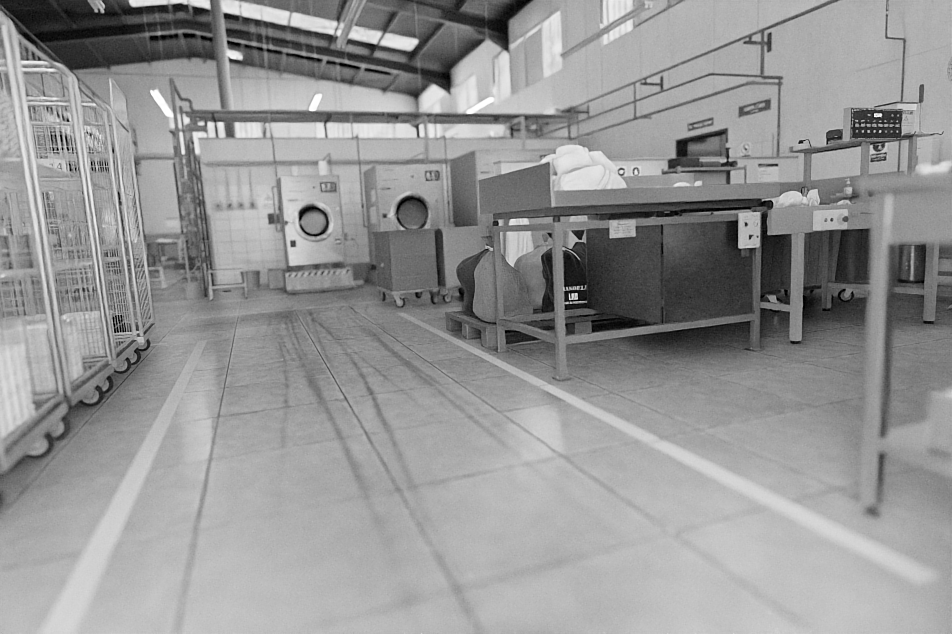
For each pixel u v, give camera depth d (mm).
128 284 3953
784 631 1202
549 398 2887
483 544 1591
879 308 1545
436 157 12016
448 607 1335
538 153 9916
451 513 1774
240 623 1317
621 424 2466
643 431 2372
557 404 2786
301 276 9183
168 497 1990
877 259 1538
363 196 11611
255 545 1649
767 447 2147
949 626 1191
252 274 10103
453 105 20554
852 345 3665
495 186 3649
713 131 9244
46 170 2833
